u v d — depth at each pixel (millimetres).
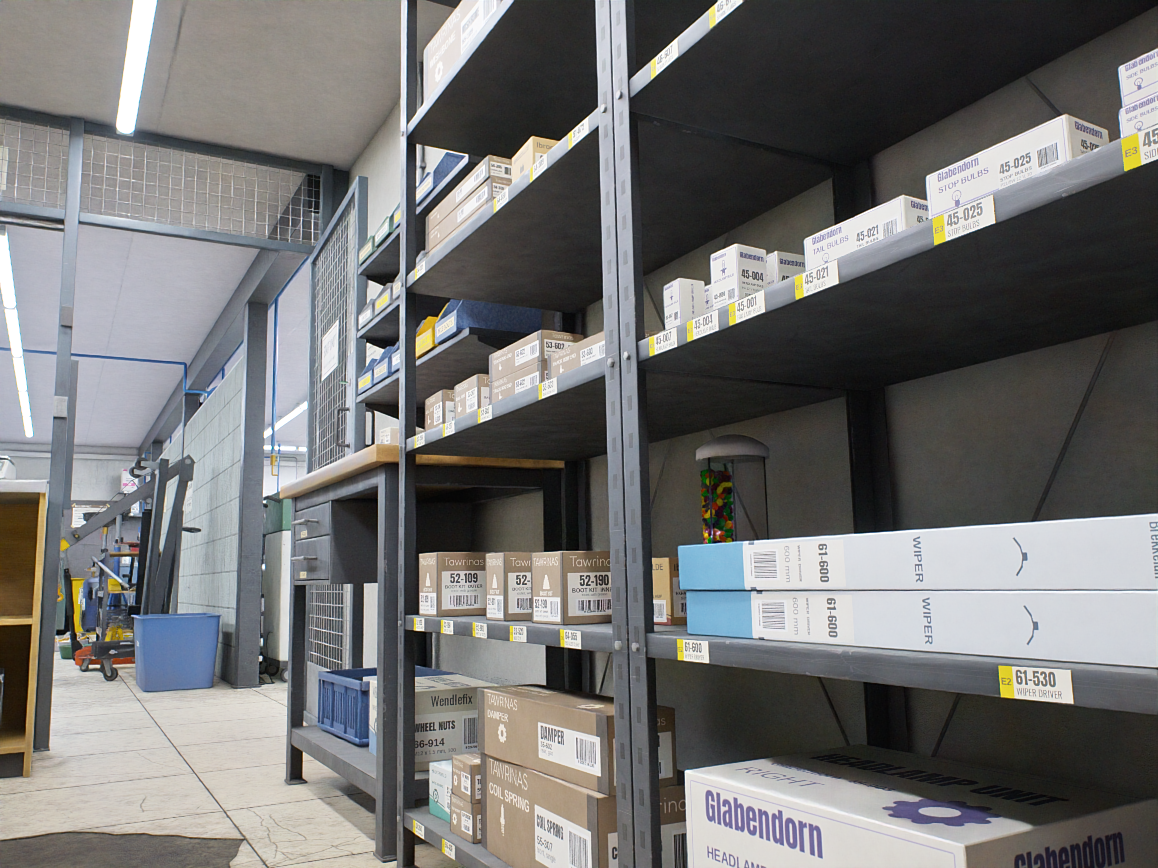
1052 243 832
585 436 1914
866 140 1456
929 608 857
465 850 1690
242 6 3185
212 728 4006
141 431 11852
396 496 2172
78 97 3752
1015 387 1283
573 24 1762
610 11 1369
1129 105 717
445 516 2739
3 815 2545
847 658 902
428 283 2108
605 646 1296
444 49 2066
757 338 1145
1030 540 772
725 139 1448
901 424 1454
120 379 8859
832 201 1610
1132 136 683
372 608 3802
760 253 1178
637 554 1229
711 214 1741
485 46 1828
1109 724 1147
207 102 3813
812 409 1628
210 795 2730
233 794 2736
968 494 1340
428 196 2624
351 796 2677
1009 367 1292
